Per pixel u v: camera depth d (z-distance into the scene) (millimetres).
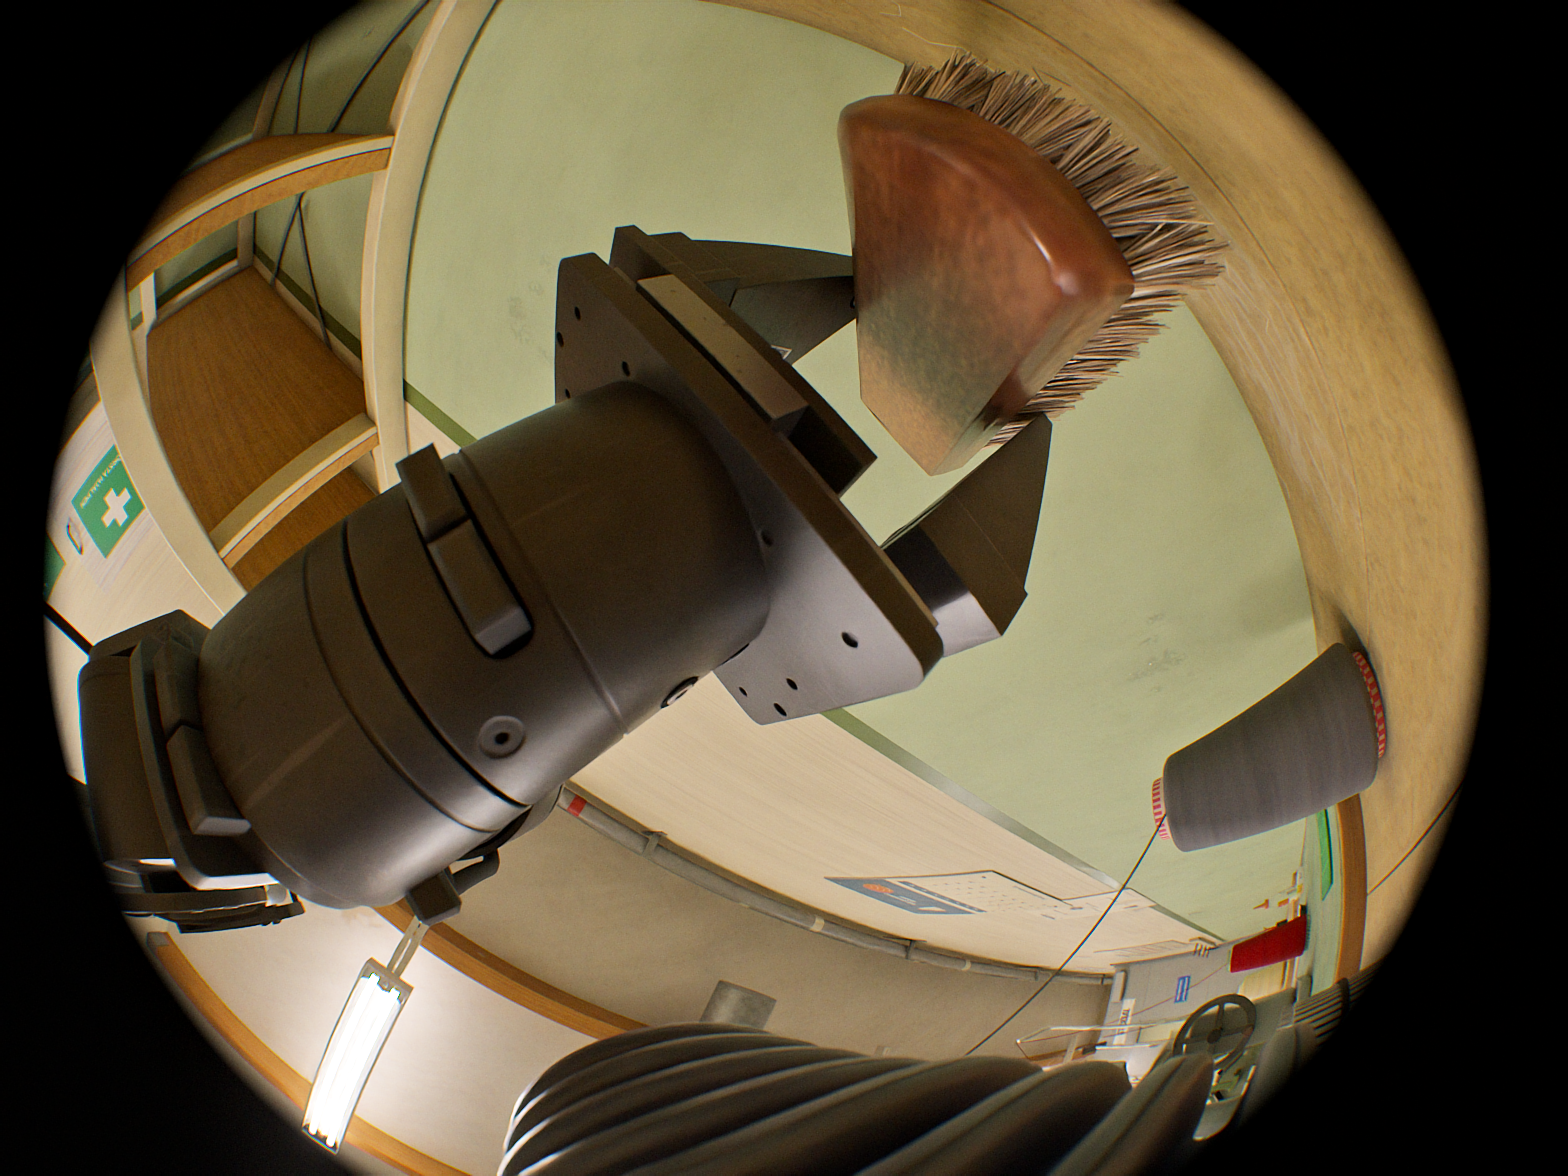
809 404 67
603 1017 1263
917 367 105
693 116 152
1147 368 165
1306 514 118
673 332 64
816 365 249
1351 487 57
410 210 210
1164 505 207
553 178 195
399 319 308
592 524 54
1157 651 273
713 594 66
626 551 56
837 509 61
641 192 196
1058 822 498
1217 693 264
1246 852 393
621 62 122
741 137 159
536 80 130
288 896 815
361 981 677
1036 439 106
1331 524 88
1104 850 519
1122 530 233
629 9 85
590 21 90
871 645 63
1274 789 110
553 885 1654
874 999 1979
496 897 1479
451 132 160
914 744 479
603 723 61
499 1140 556
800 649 79
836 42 99
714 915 1940
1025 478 96
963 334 73
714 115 150
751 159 168
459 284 276
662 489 60
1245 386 121
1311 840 211
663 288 67
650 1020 1447
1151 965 1370
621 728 67
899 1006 2000
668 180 187
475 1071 833
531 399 344
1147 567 238
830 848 882
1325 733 87
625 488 57
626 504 57
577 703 55
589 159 182
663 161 178
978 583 72
